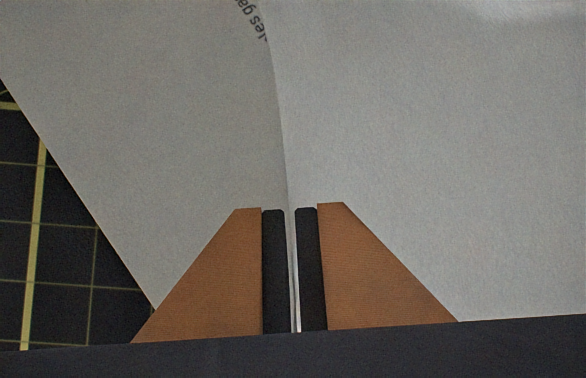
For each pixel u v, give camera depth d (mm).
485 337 68
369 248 126
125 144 256
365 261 123
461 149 166
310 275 126
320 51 147
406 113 160
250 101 262
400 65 159
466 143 167
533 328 69
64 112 255
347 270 121
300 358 68
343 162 151
